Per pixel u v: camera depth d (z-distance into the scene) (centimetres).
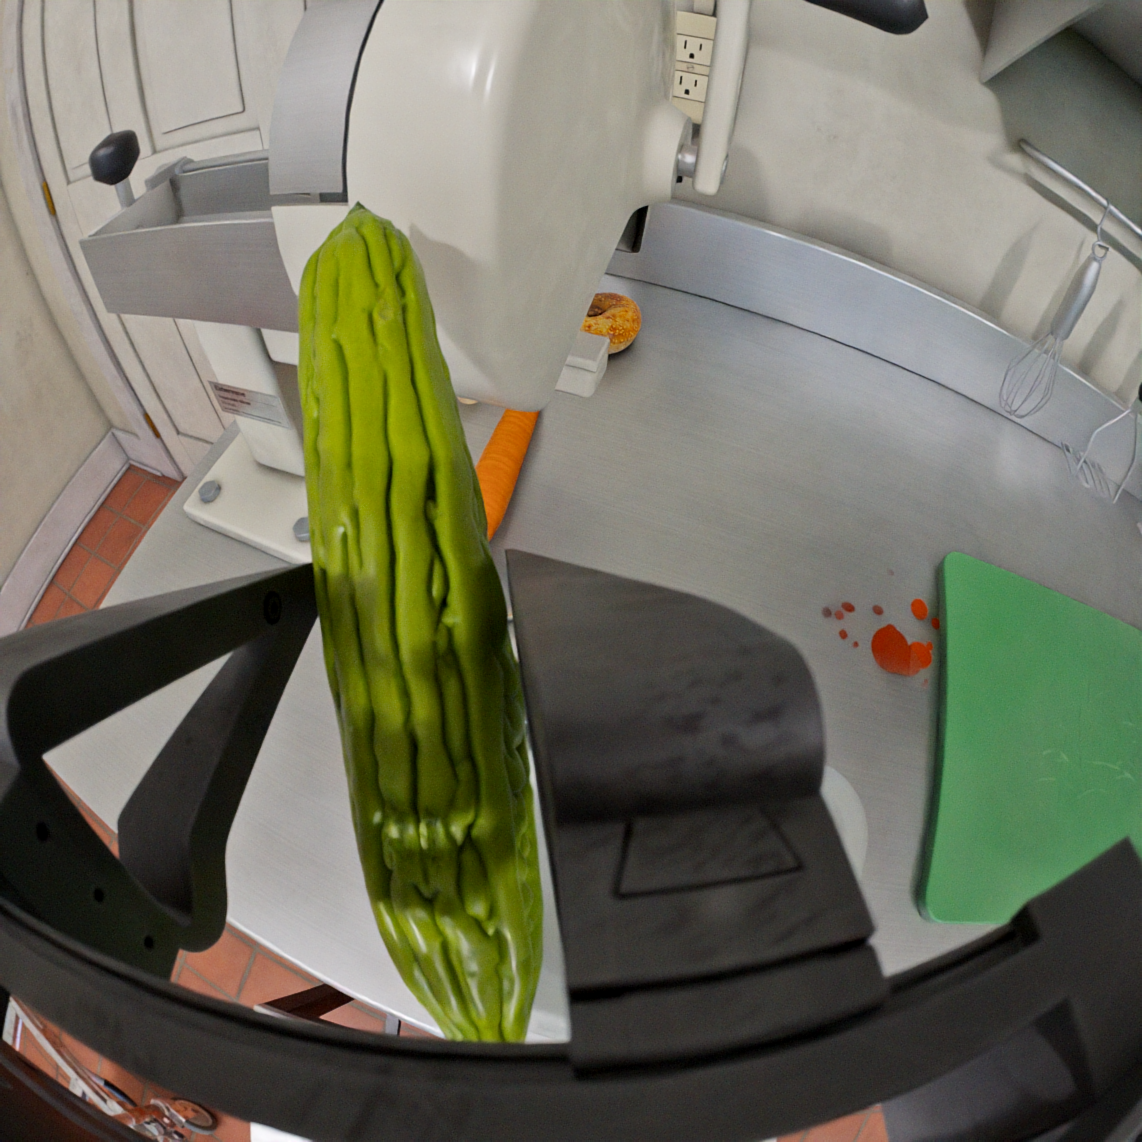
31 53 28.3
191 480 40.7
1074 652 33.7
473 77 10.7
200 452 136.6
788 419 46.3
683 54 34.6
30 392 107.1
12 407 101.7
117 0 27.1
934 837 27.2
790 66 34.5
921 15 9.9
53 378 114.5
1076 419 45.0
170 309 25.8
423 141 12.0
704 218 48.2
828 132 38.8
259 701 8.7
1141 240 24.3
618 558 38.2
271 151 12.9
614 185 19.0
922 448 46.0
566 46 11.8
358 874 26.8
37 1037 40.4
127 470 156.8
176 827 6.4
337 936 24.7
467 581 9.8
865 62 30.9
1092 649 33.8
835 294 49.3
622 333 47.0
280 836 27.4
